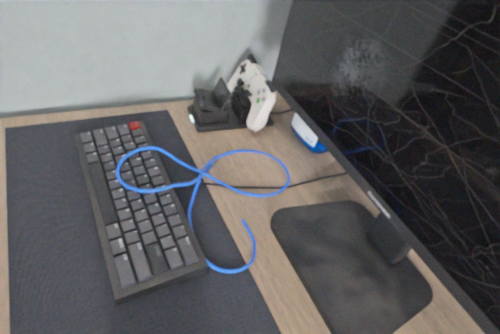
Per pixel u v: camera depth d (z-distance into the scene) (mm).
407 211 371
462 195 314
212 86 763
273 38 742
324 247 504
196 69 717
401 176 370
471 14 281
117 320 392
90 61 617
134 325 392
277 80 554
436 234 344
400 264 506
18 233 446
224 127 669
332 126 455
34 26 545
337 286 462
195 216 514
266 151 654
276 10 700
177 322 402
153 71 680
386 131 378
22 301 389
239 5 660
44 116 616
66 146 569
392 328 433
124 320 394
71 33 573
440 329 457
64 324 380
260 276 466
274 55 774
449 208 327
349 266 488
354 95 411
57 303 394
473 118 294
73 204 492
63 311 389
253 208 549
